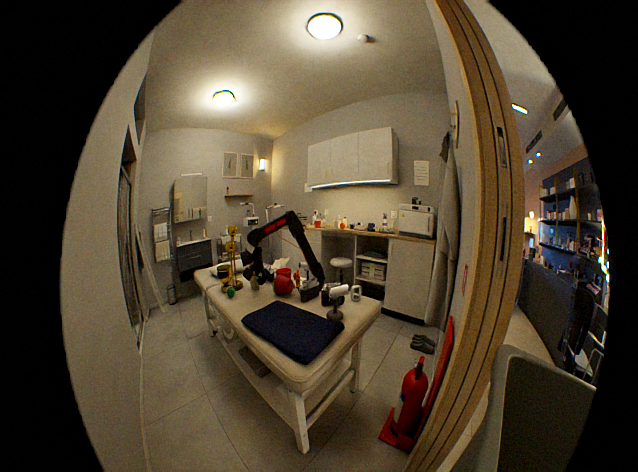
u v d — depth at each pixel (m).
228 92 1.485
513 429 0.133
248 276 0.856
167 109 1.050
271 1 0.371
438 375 0.647
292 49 1.078
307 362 0.539
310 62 1.336
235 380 1.213
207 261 2.580
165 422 0.640
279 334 0.650
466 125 0.462
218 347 1.537
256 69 1.264
